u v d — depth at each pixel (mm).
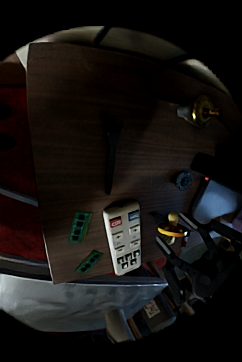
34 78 136
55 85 146
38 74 136
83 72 148
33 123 156
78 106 163
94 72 151
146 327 2905
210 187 284
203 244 1719
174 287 183
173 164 245
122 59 153
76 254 266
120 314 527
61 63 138
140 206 263
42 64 133
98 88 160
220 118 229
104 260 300
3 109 540
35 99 146
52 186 195
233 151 263
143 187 246
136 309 637
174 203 291
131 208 231
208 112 157
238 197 357
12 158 644
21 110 574
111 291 461
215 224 185
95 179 211
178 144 230
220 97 217
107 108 173
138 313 2192
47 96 148
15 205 744
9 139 564
